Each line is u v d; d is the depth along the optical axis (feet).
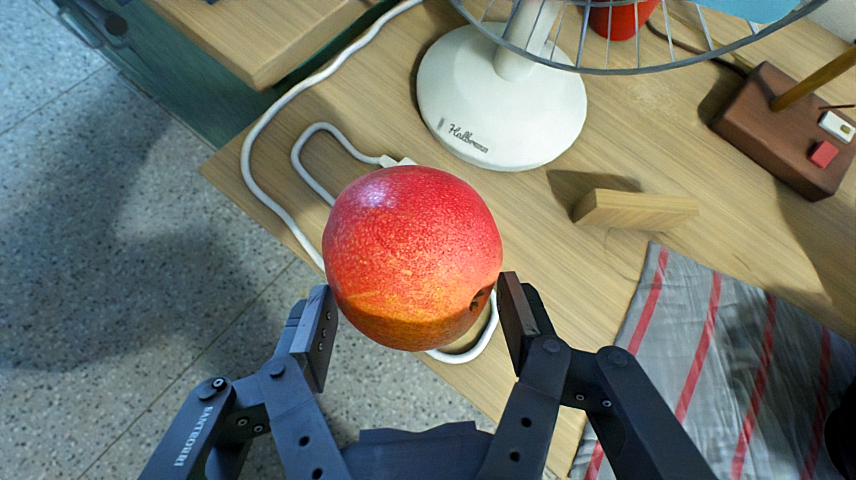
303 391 0.352
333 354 3.562
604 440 0.366
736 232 1.103
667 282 1.024
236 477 0.359
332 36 1.284
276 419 0.315
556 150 1.073
